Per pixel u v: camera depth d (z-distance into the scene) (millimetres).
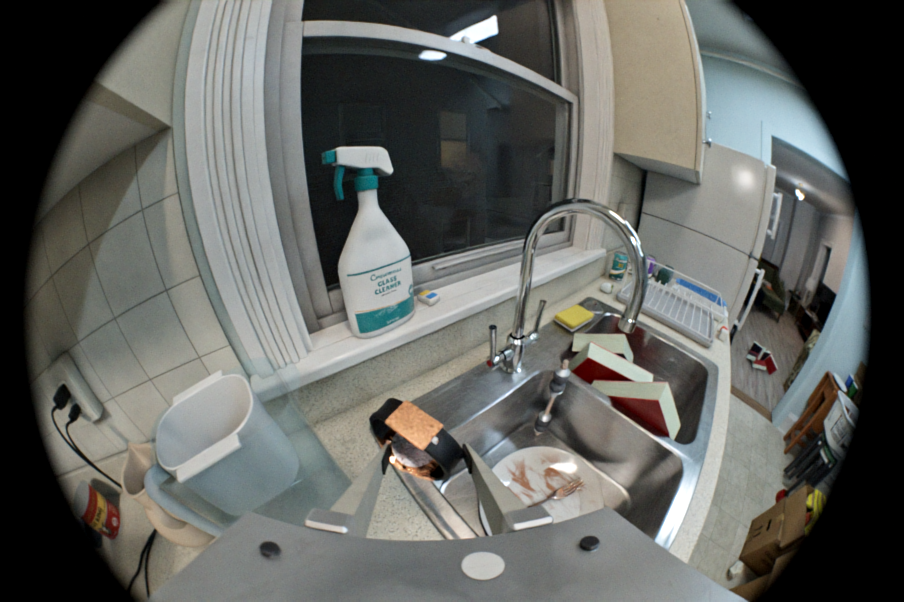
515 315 467
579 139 624
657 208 944
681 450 299
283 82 211
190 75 89
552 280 693
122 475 88
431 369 536
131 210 120
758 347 1470
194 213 189
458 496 448
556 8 363
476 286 551
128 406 164
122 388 155
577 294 821
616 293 830
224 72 120
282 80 208
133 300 155
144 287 164
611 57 434
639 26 289
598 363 485
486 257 608
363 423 419
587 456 484
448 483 475
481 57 347
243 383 193
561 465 477
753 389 1164
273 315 296
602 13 326
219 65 108
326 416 417
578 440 501
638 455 371
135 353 170
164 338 202
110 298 126
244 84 146
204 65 93
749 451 749
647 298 791
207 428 177
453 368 541
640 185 961
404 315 423
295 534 50
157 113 78
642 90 448
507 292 539
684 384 535
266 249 261
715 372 436
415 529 264
